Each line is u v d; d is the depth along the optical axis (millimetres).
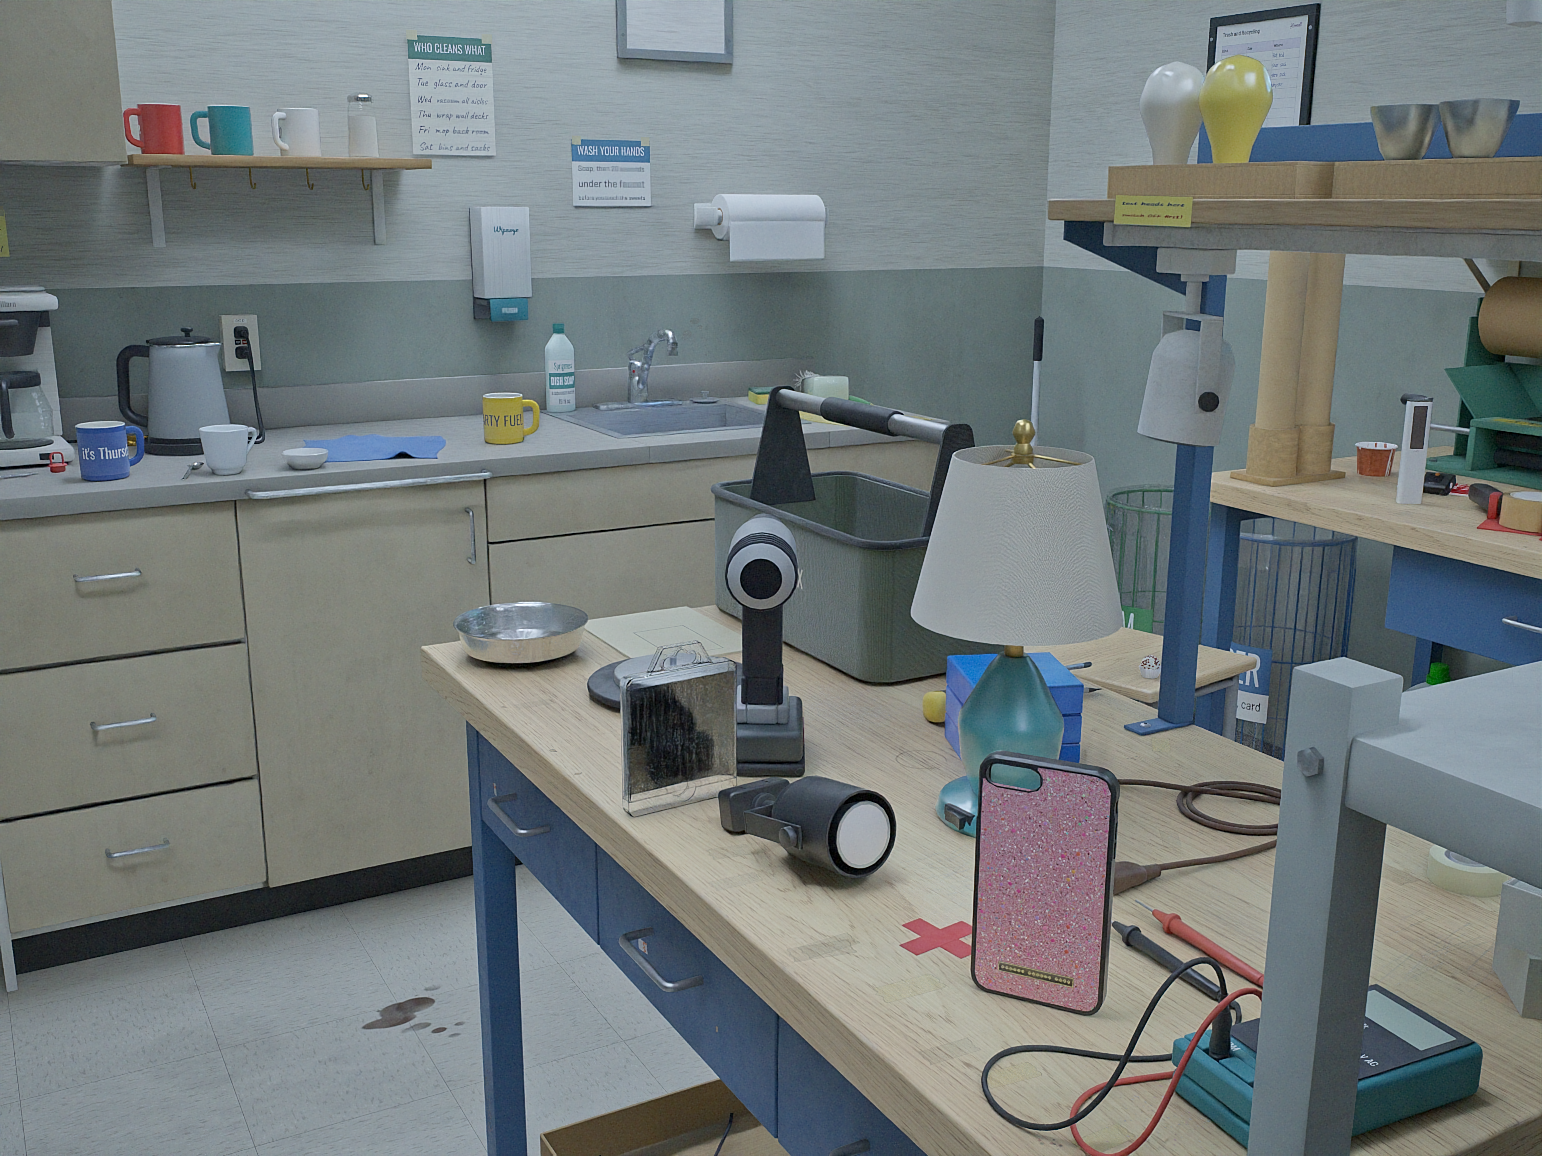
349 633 2848
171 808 2755
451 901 3057
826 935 1040
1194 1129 824
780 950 1019
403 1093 2400
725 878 1127
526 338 3518
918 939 1033
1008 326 4200
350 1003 2668
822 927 1051
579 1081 2434
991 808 934
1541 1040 912
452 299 3411
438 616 2928
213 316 3169
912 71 3870
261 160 2941
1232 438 3672
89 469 2634
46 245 2987
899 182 3924
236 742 2788
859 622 1561
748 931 1045
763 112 3689
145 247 3076
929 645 1581
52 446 2793
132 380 3119
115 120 2705
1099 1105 845
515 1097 1824
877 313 3979
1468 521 2398
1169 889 1111
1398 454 3034
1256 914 1073
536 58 3385
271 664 2788
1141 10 3770
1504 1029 924
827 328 3913
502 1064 1805
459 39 3289
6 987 2700
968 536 1138
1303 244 1080
